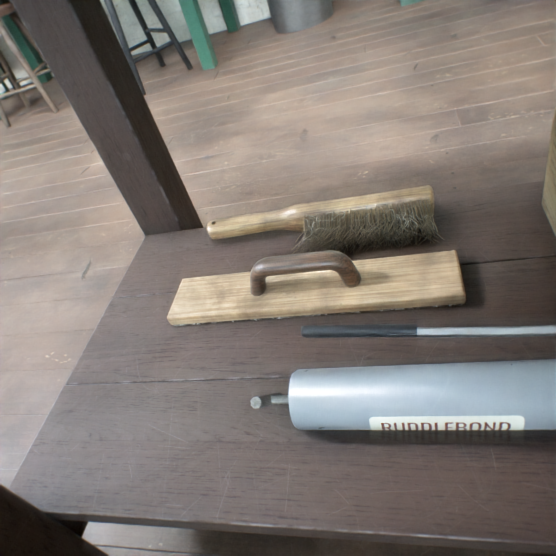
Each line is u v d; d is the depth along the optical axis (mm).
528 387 358
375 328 415
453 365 393
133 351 591
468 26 1633
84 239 1265
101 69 604
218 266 673
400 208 596
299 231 672
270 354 526
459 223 599
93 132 671
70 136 1952
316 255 528
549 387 354
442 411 375
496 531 343
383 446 413
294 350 521
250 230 683
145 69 2429
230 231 687
